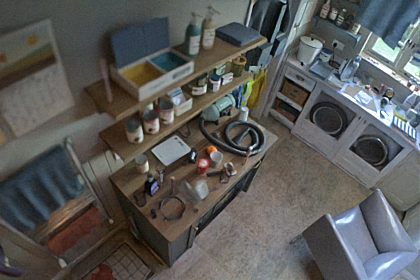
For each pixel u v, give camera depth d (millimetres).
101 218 1500
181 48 1241
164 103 1243
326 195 2666
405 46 2259
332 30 2678
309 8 2341
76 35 798
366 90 2512
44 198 999
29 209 950
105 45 928
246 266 2082
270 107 3203
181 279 1943
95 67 957
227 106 1844
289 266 2116
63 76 853
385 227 1759
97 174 1395
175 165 1613
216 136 1798
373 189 2759
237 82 1609
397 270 1452
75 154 1023
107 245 1865
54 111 910
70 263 1734
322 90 2558
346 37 2606
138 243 1924
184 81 1084
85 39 839
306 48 2516
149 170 1562
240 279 2001
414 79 2285
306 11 2329
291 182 2723
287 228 2363
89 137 1171
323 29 2750
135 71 1021
